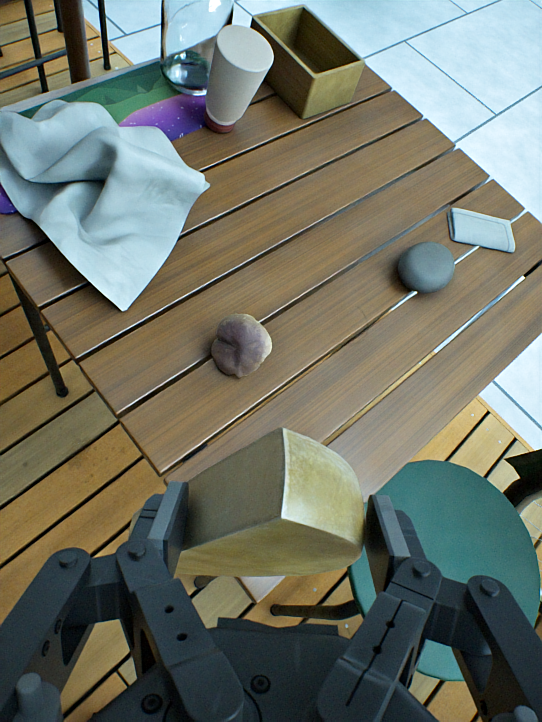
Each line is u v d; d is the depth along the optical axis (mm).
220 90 527
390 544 158
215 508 174
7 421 1100
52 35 1664
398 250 571
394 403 485
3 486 1042
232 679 100
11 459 1068
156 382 445
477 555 715
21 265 468
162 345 462
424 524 720
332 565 198
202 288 501
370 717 94
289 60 599
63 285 468
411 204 608
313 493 147
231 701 95
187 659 106
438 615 141
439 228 600
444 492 748
